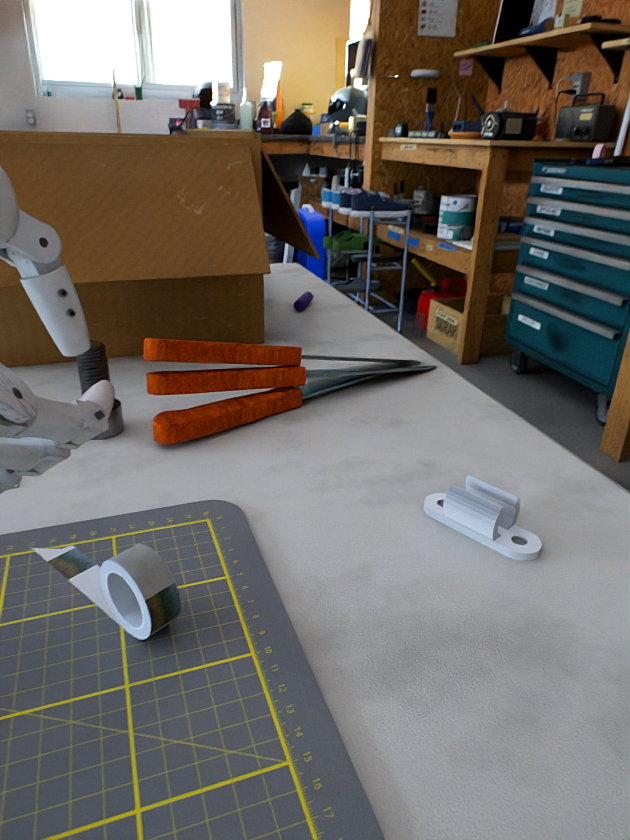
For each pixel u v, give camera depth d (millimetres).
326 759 206
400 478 382
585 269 2135
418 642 258
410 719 224
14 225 172
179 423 404
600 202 2036
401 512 347
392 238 3284
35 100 4341
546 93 2899
